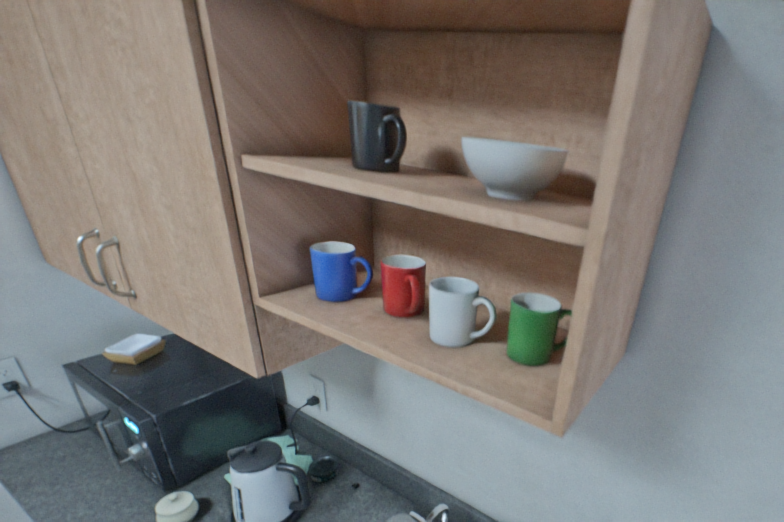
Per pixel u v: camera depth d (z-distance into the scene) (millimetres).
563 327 792
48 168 973
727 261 634
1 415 1250
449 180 678
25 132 964
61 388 1351
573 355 476
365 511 1219
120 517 1113
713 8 538
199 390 1206
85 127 814
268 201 722
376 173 649
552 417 536
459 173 785
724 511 785
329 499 1242
